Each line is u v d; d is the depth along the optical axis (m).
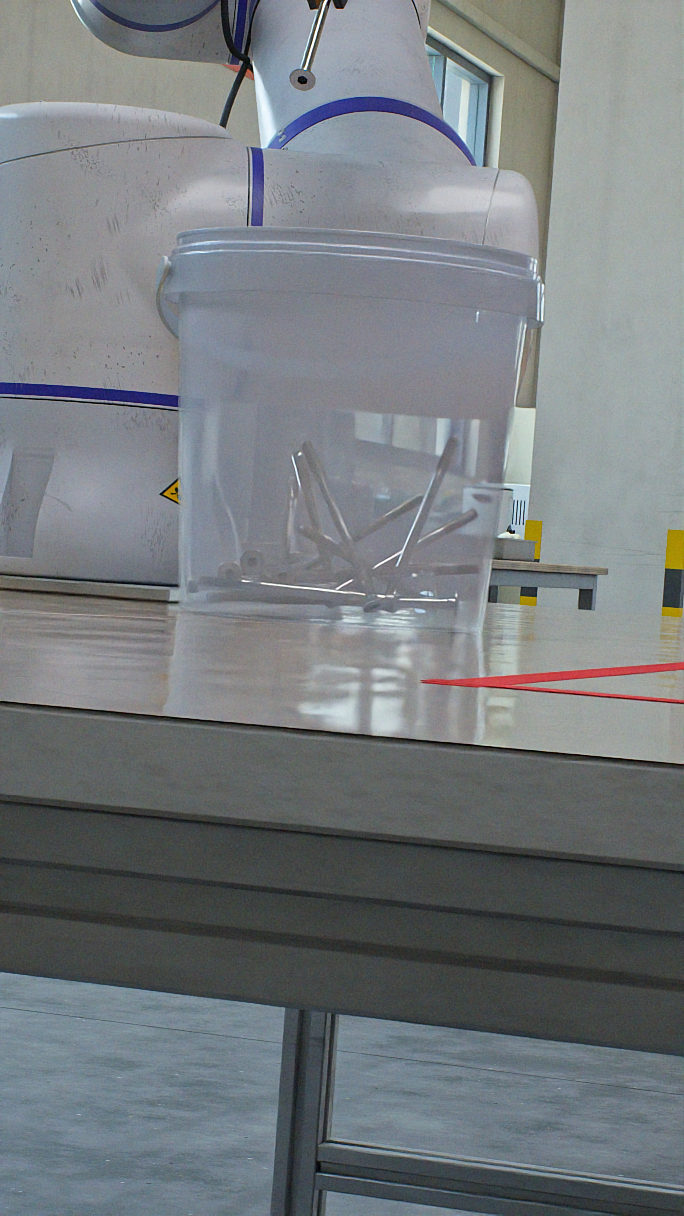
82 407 1.743
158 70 9.610
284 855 0.639
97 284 1.742
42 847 0.657
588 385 9.157
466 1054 4.399
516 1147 3.730
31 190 1.750
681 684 1.024
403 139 1.850
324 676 0.886
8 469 1.748
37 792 0.646
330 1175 2.574
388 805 0.621
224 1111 3.828
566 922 0.620
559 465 9.185
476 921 0.635
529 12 13.815
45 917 0.657
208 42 2.329
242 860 0.642
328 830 0.626
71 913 0.656
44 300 1.746
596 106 9.152
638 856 0.605
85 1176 3.384
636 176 9.111
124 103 9.365
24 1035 4.289
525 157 13.937
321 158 1.800
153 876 0.649
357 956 0.634
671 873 0.613
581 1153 3.722
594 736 0.676
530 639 1.468
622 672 1.094
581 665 1.144
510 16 13.513
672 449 9.072
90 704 0.659
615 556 9.128
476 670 1.017
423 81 2.045
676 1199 2.478
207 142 1.772
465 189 1.789
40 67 8.750
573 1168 3.626
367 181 1.782
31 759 0.647
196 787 0.635
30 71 8.687
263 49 2.152
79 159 1.741
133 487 1.744
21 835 0.659
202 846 0.645
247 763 0.631
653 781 0.604
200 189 1.760
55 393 1.744
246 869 0.642
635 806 0.605
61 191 1.743
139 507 1.740
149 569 1.737
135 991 4.775
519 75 13.732
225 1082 4.032
